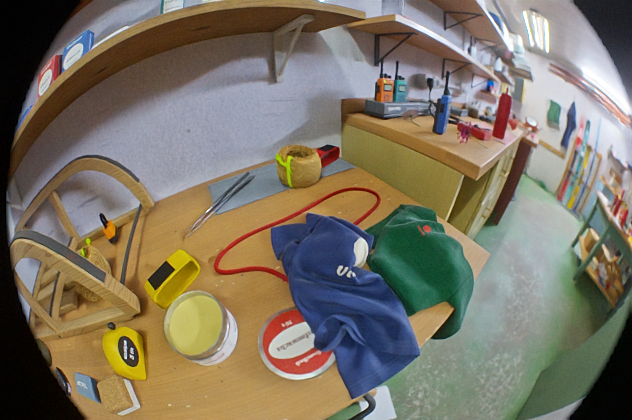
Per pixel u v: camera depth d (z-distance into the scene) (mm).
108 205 327
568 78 862
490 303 889
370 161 610
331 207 387
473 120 780
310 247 274
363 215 356
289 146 447
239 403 125
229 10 179
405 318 189
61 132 131
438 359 704
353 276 216
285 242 313
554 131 1612
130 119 288
